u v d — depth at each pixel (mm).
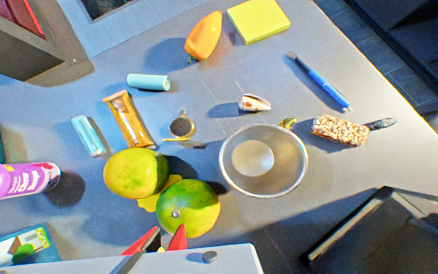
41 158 290
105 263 70
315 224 239
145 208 262
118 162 197
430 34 1064
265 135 242
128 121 269
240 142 262
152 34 309
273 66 280
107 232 262
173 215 195
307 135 258
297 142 169
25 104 310
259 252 239
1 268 74
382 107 255
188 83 288
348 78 266
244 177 249
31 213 277
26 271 70
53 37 327
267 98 273
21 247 231
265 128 217
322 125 241
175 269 62
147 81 267
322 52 277
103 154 275
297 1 295
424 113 542
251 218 247
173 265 65
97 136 279
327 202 242
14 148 298
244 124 269
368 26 1230
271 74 278
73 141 290
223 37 296
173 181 260
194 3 312
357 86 263
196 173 264
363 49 1207
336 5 1276
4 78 323
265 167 254
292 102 268
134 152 211
